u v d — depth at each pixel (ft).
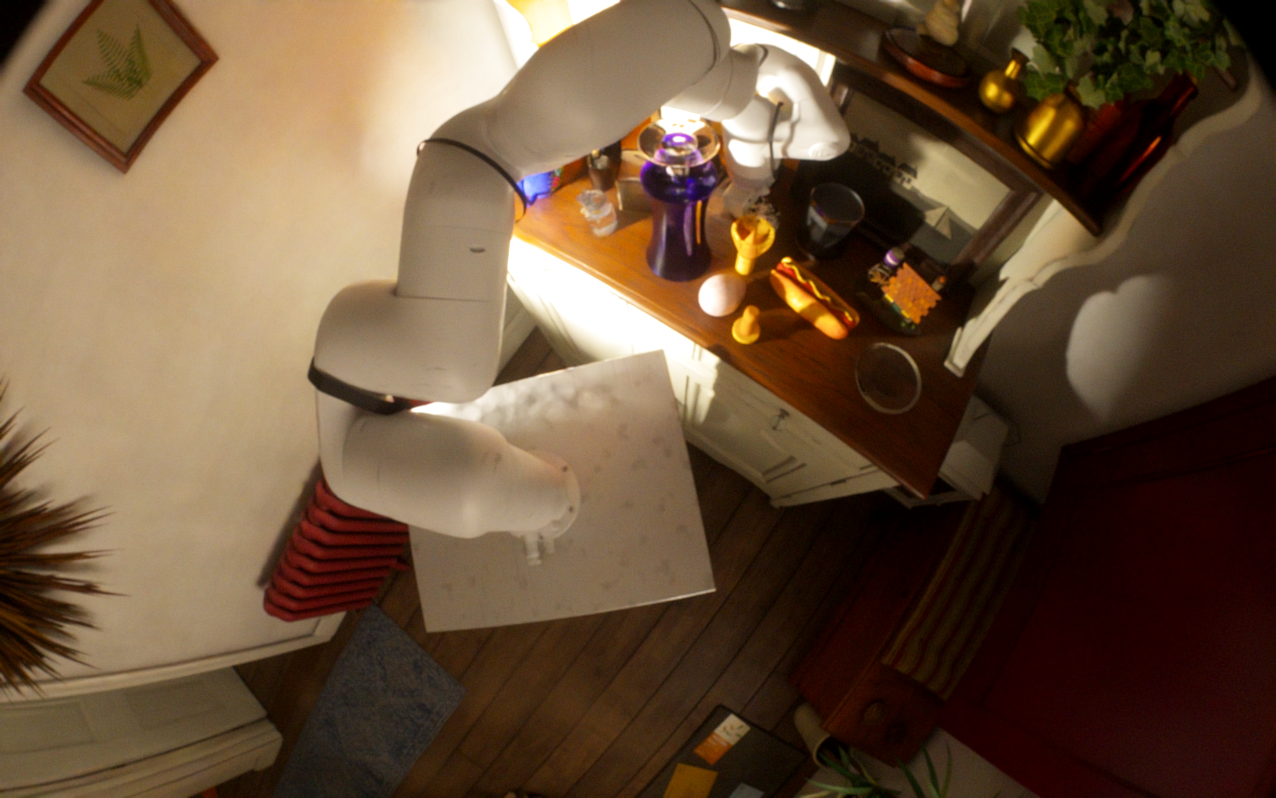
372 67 1.853
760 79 1.359
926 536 3.946
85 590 1.347
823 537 5.051
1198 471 1.044
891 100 1.397
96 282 1.062
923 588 3.393
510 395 2.117
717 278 2.007
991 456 2.569
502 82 2.804
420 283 0.877
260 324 2.385
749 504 5.205
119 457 1.635
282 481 3.345
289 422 3.116
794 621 4.911
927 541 3.869
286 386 2.903
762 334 2.128
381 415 1.096
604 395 2.074
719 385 2.740
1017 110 0.954
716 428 3.770
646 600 1.899
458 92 2.559
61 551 1.214
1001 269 1.764
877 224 2.051
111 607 1.744
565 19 1.915
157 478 2.017
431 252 0.856
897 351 2.050
